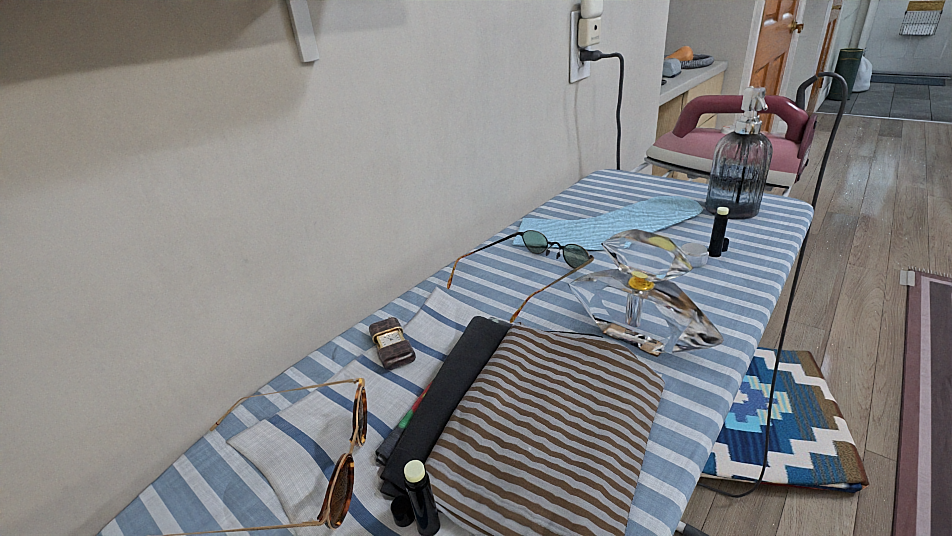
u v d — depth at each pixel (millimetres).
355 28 483
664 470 348
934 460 1250
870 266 2101
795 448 1255
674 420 387
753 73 1966
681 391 414
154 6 348
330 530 327
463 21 598
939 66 5362
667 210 724
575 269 556
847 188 2856
